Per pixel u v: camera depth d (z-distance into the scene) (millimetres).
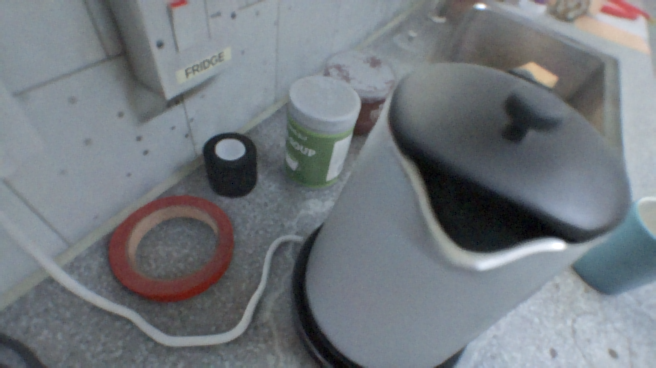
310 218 361
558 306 353
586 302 363
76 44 208
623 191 134
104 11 211
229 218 342
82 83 223
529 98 120
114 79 241
